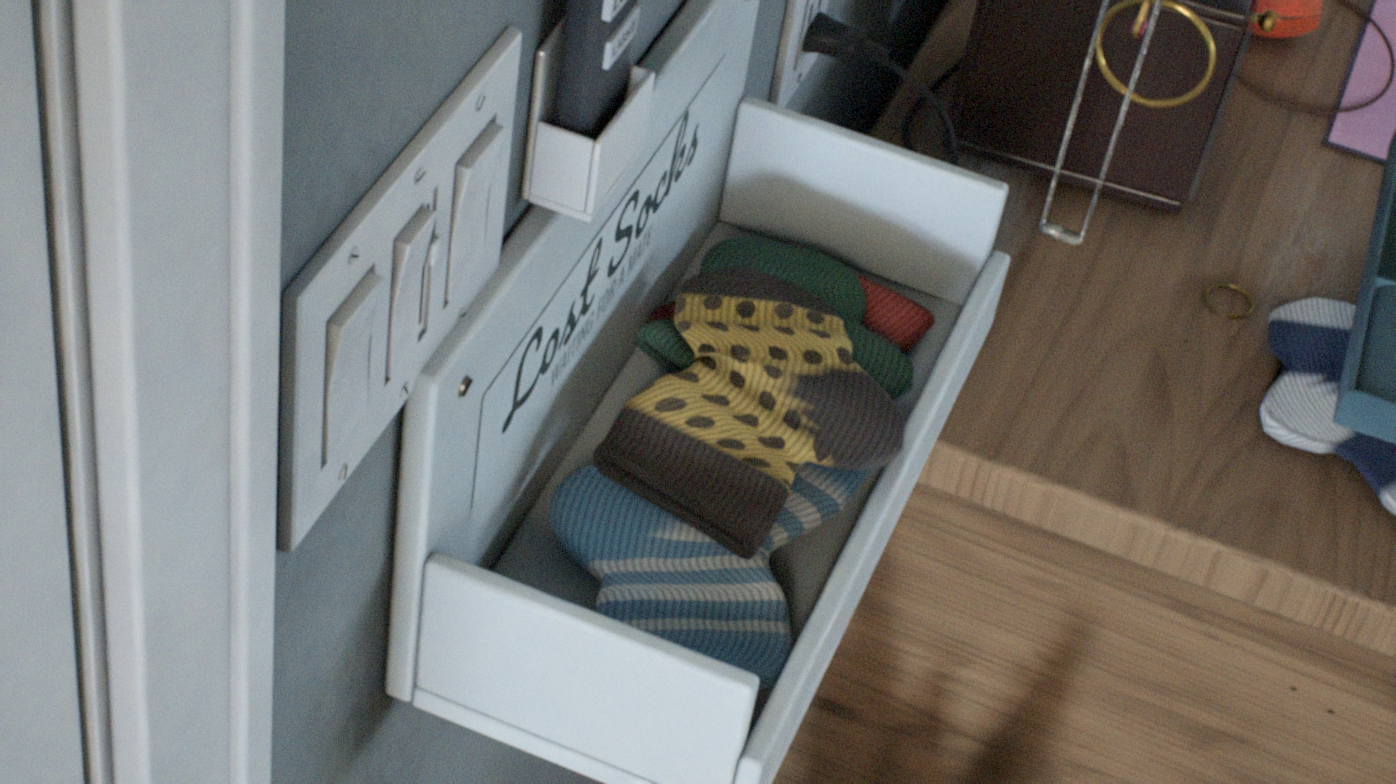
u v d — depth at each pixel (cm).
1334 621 126.6
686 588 99.9
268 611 76.1
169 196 59.6
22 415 59.6
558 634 92.1
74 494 64.3
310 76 68.9
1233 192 149.2
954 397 114.8
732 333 106.4
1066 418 132.2
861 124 162.1
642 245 108.1
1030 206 145.6
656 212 108.5
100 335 60.7
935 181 115.0
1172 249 144.3
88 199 57.7
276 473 77.8
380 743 101.5
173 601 69.5
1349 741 134.2
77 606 67.4
